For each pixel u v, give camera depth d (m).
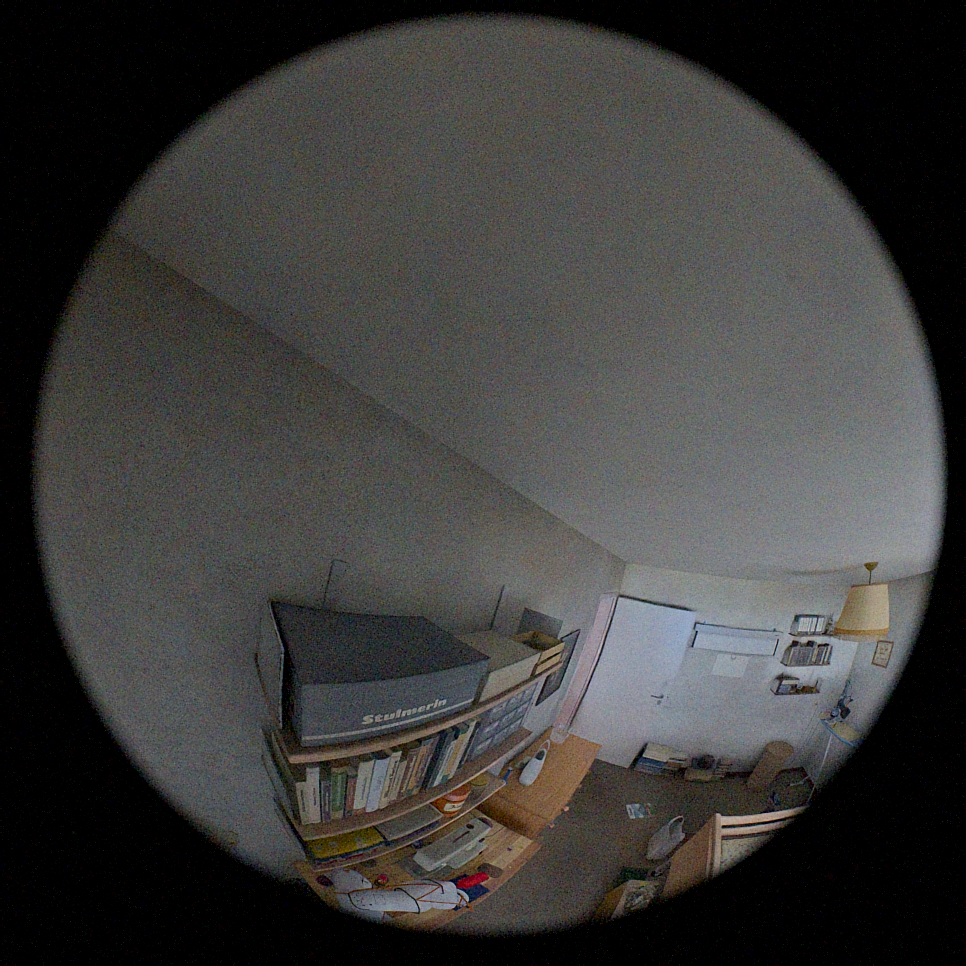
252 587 0.272
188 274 0.123
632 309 0.147
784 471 0.213
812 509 0.240
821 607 0.962
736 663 1.463
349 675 0.212
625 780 1.215
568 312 0.172
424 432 0.522
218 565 0.231
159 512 0.159
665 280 0.113
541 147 0.061
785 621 1.263
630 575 2.649
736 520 0.441
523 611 0.828
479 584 0.686
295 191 0.080
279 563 0.311
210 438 0.224
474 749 0.434
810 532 0.317
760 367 0.126
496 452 0.523
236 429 0.255
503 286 0.166
